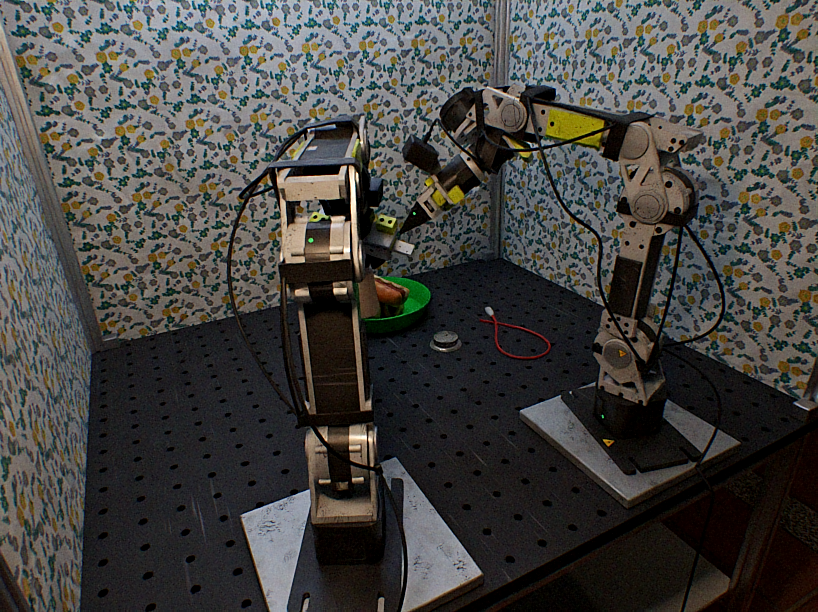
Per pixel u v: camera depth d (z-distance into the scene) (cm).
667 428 85.9
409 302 139.8
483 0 137.3
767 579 141.0
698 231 105.6
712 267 68.5
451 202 84.5
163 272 126.1
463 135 88.5
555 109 74.7
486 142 84.6
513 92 85.5
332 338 58.9
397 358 114.9
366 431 61.7
